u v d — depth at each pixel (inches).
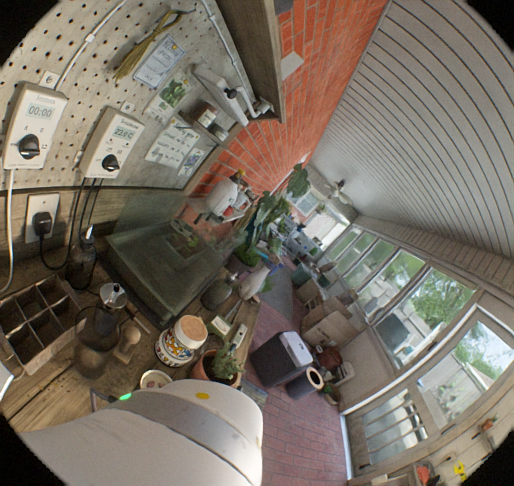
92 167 9.77
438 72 23.10
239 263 95.62
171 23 5.86
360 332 102.46
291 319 114.71
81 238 9.85
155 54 7.91
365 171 123.35
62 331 7.08
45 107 3.77
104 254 15.91
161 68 9.38
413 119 47.20
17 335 3.97
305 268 176.65
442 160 49.17
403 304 91.34
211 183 41.00
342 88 59.91
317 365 91.03
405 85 37.31
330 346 99.19
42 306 7.00
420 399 42.78
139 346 12.43
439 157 49.90
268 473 27.19
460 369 94.82
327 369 89.26
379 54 33.76
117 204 16.69
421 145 54.33
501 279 36.68
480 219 46.44
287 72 17.39
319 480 28.54
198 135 20.94
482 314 41.77
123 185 16.18
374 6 15.64
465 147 34.17
